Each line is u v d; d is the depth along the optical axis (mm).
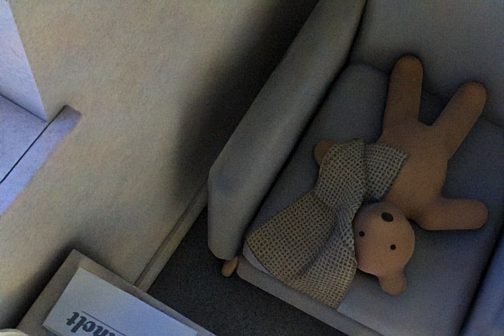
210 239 1650
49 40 917
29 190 988
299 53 1530
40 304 1237
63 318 1165
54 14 897
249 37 1677
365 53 1738
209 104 1654
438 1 1533
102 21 1018
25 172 984
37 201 1108
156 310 1179
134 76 1210
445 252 1520
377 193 1482
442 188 1589
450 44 1596
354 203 1447
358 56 1761
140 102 1288
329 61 1595
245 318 1878
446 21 1559
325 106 1688
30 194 1076
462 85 1622
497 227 1564
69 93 1035
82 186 1236
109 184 1344
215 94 1658
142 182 1503
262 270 1559
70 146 1121
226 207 1452
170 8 1205
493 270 1495
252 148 1423
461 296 1482
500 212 1578
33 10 851
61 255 1298
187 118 1563
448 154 1553
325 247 1460
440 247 1524
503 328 1287
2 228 1045
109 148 1263
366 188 1488
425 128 1543
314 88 1577
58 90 1002
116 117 1226
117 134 1265
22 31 852
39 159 994
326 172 1530
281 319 1881
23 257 1157
